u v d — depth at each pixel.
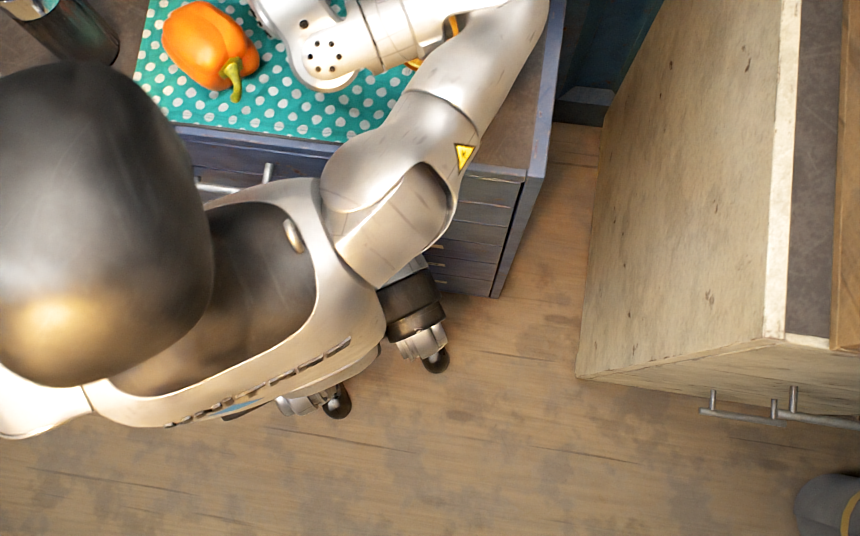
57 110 0.286
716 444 1.486
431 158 0.471
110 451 1.559
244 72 0.717
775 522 1.448
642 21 1.259
